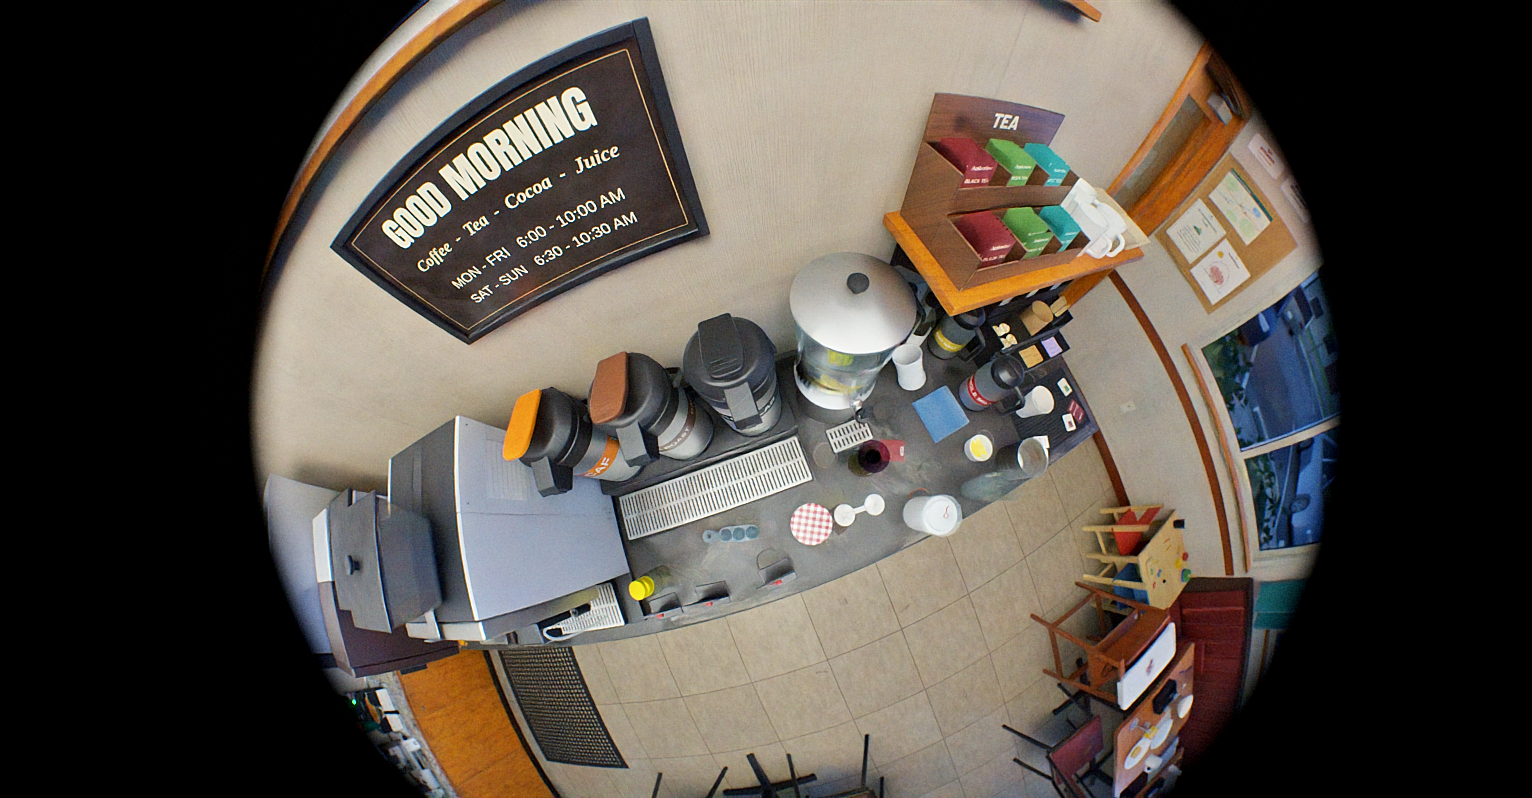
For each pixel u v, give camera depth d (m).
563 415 0.463
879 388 0.927
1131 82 0.219
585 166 0.252
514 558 0.388
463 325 0.334
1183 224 0.706
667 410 0.503
